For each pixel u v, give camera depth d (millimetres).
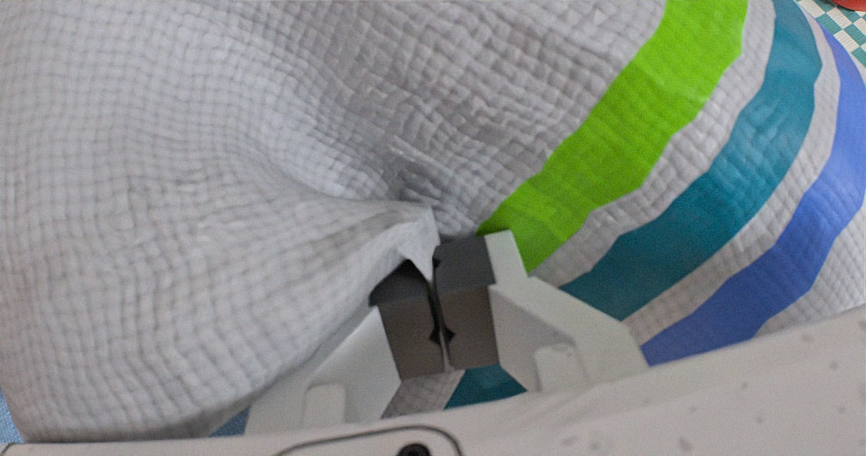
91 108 72
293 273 72
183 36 84
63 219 66
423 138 95
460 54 82
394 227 81
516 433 52
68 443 64
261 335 68
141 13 78
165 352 64
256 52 92
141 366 63
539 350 71
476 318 91
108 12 74
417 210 92
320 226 79
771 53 80
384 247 82
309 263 74
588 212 91
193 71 87
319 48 90
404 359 94
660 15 75
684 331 93
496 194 97
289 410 69
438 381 105
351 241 77
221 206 76
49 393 63
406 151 98
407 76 87
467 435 53
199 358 65
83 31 72
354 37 86
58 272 64
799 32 88
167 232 70
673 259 89
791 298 85
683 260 88
